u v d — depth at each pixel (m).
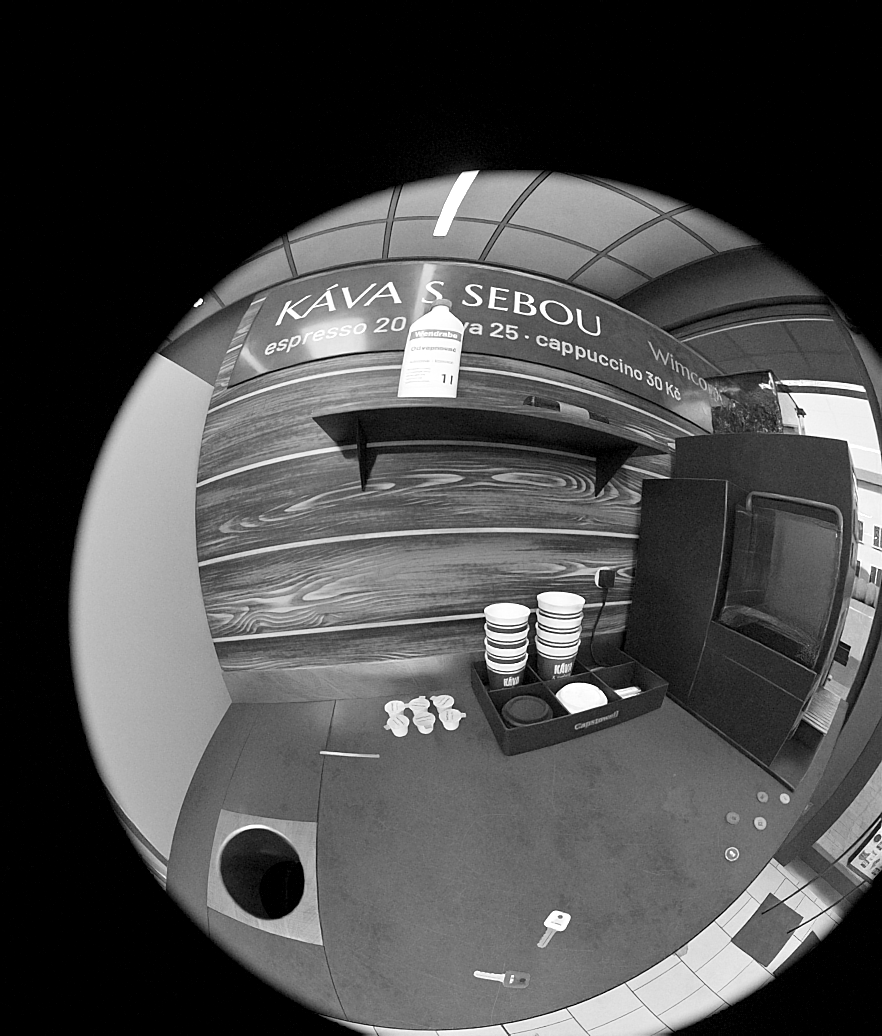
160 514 0.177
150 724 0.133
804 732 0.343
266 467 0.341
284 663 0.465
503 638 0.511
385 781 0.357
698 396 0.594
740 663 0.407
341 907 0.149
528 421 0.380
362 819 0.283
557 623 0.538
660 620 0.597
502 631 0.509
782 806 0.244
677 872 0.211
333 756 0.380
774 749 0.318
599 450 0.531
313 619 0.469
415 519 0.487
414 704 0.513
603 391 0.514
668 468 0.639
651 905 0.175
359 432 0.324
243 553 0.371
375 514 0.458
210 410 0.216
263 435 0.313
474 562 0.552
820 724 0.316
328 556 0.448
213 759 0.264
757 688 0.370
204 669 0.336
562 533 0.596
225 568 0.359
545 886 0.222
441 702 0.526
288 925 0.088
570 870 0.242
